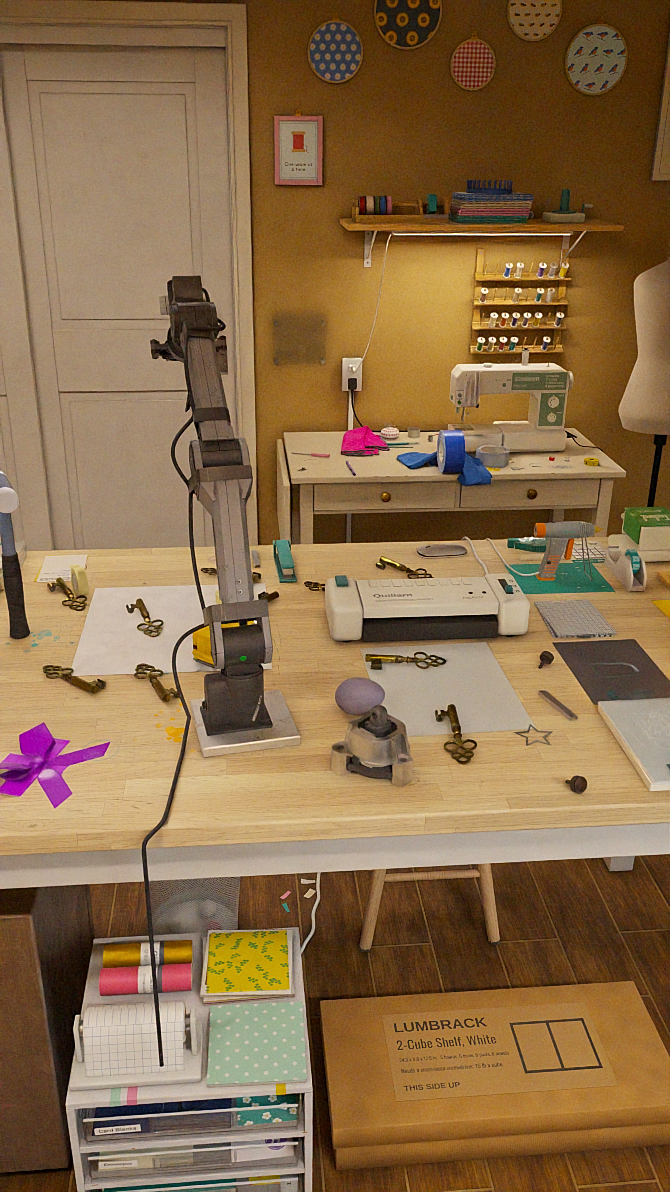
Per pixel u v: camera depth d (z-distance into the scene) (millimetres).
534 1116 1821
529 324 3614
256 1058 1575
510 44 3259
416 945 2360
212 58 3255
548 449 3467
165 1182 1596
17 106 3262
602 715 1575
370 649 1781
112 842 1319
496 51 3264
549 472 3278
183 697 1517
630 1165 1857
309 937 2371
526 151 3397
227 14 3142
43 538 3827
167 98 3293
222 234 3478
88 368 3625
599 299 3623
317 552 2198
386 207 3247
